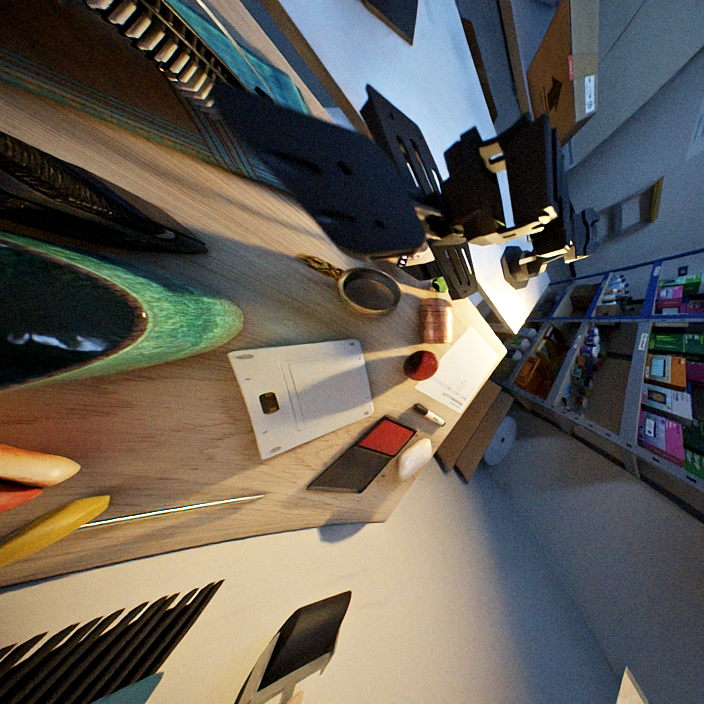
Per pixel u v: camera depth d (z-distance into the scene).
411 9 0.438
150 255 0.261
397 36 0.425
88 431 0.255
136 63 0.261
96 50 0.252
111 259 0.216
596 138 1.681
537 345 1.517
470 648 0.402
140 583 0.274
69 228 0.215
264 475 0.322
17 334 0.234
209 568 0.295
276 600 0.298
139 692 0.189
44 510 0.254
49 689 0.189
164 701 0.239
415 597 0.389
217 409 0.290
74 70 0.246
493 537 0.698
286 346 0.303
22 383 0.175
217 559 0.302
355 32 0.381
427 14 0.468
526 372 1.291
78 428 0.253
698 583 0.734
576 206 2.419
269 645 0.230
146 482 0.275
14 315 0.233
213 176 0.282
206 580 0.288
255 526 0.328
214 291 0.271
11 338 0.233
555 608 0.682
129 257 0.256
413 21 0.440
